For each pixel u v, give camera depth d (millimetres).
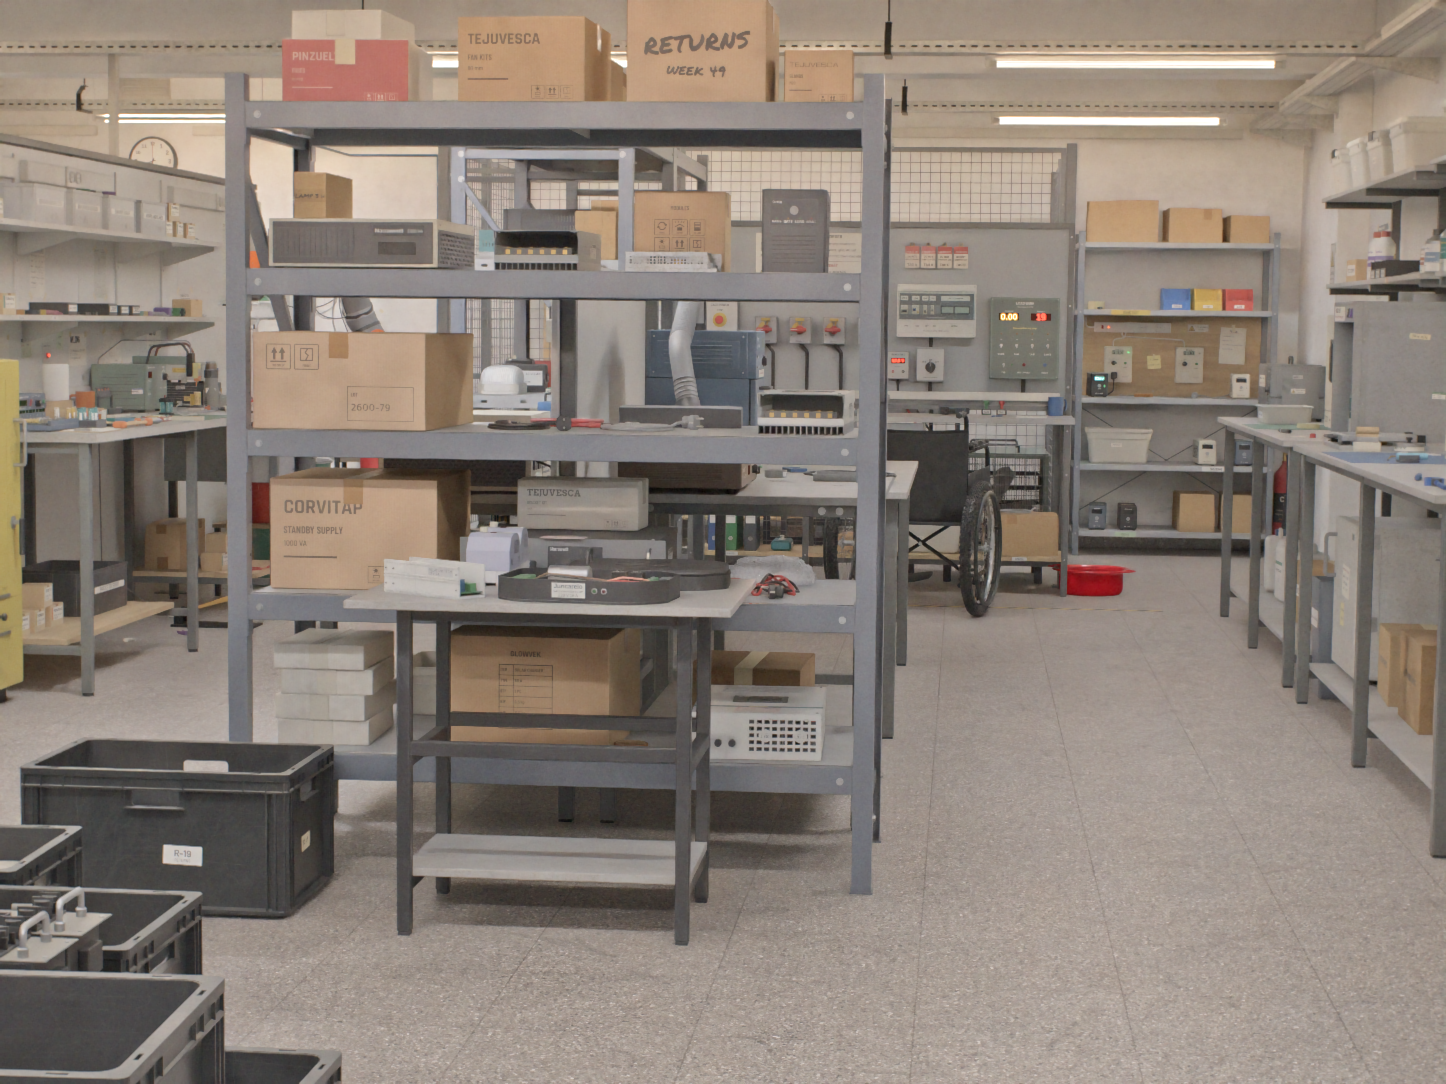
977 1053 4439
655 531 5994
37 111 15122
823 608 5630
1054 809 6697
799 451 5605
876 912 5499
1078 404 14138
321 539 5845
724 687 6133
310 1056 3304
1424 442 8243
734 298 5589
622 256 8128
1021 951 5168
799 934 5293
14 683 8325
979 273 12324
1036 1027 4608
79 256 10325
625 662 5996
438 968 4982
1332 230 12168
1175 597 12024
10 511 8260
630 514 5981
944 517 11172
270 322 14938
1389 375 8863
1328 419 9718
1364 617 7336
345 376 5722
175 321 11383
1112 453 14251
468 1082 4237
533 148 9276
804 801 6772
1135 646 10153
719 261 5927
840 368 12401
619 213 8117
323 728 5880
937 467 11152
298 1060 3307
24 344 9658
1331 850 6205
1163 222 14375
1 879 4372
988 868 5958
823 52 5677
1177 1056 4433
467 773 5746
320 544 5846
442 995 4783
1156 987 4896
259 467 10807
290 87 5840
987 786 7022
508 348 14961
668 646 7559
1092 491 14688
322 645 5861
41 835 4751
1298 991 4877
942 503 11165
